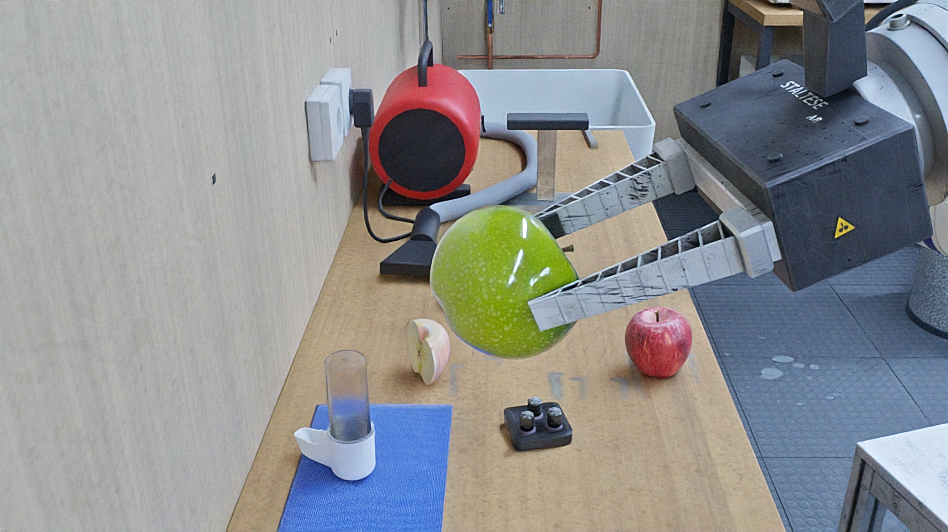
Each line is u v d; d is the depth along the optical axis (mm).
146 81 623
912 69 415
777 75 480
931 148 427
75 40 518
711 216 3801
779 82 474
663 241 1365
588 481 860
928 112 417
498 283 426
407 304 1190
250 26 882
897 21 426
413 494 840
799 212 395
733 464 880
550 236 442
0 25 439
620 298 419
